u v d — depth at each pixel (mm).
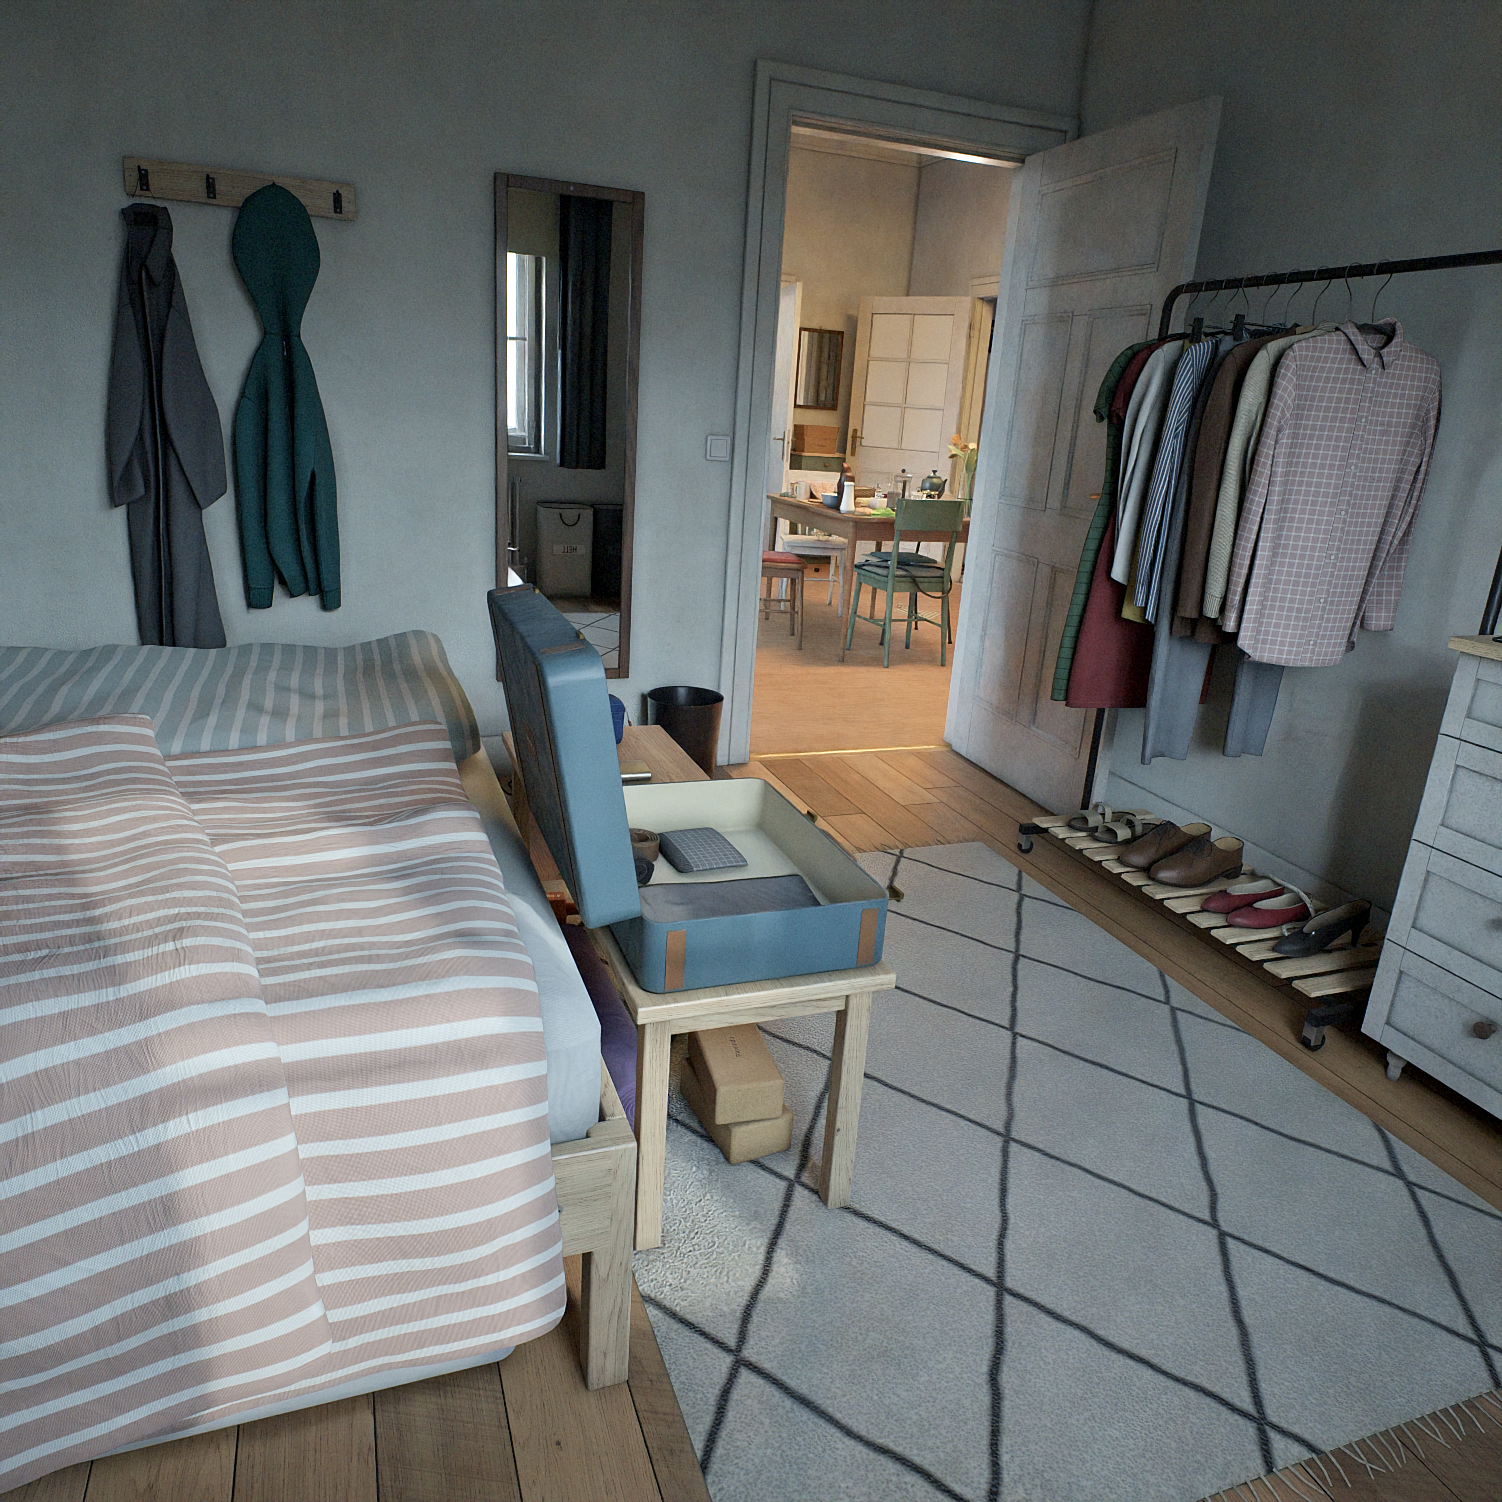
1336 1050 2326
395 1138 1154
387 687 2194
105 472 2984
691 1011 1510
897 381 8368
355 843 1537
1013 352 3739
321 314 3053
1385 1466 1384
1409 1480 1367
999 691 3900
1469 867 1999
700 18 3167
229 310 2973
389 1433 1339
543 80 3073
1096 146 3278
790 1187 1800
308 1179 1144
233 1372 1067
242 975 1130
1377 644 2689
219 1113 1060
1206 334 2702
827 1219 1735
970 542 4118
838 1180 1741
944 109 3477
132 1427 1038
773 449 8432
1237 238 3043
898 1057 2183
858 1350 1496
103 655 2295
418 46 2945
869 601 7454
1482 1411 1473
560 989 1338
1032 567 3686
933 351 8155
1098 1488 1324
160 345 2878
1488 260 2084
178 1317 1048
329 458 3114
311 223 2906
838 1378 1451
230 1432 1326
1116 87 3475
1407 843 2636
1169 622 2659
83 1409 1032
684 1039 2195
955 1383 1455
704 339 3445
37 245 2784
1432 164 2502
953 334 8023
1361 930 2514
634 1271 1609
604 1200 1328
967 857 3202
